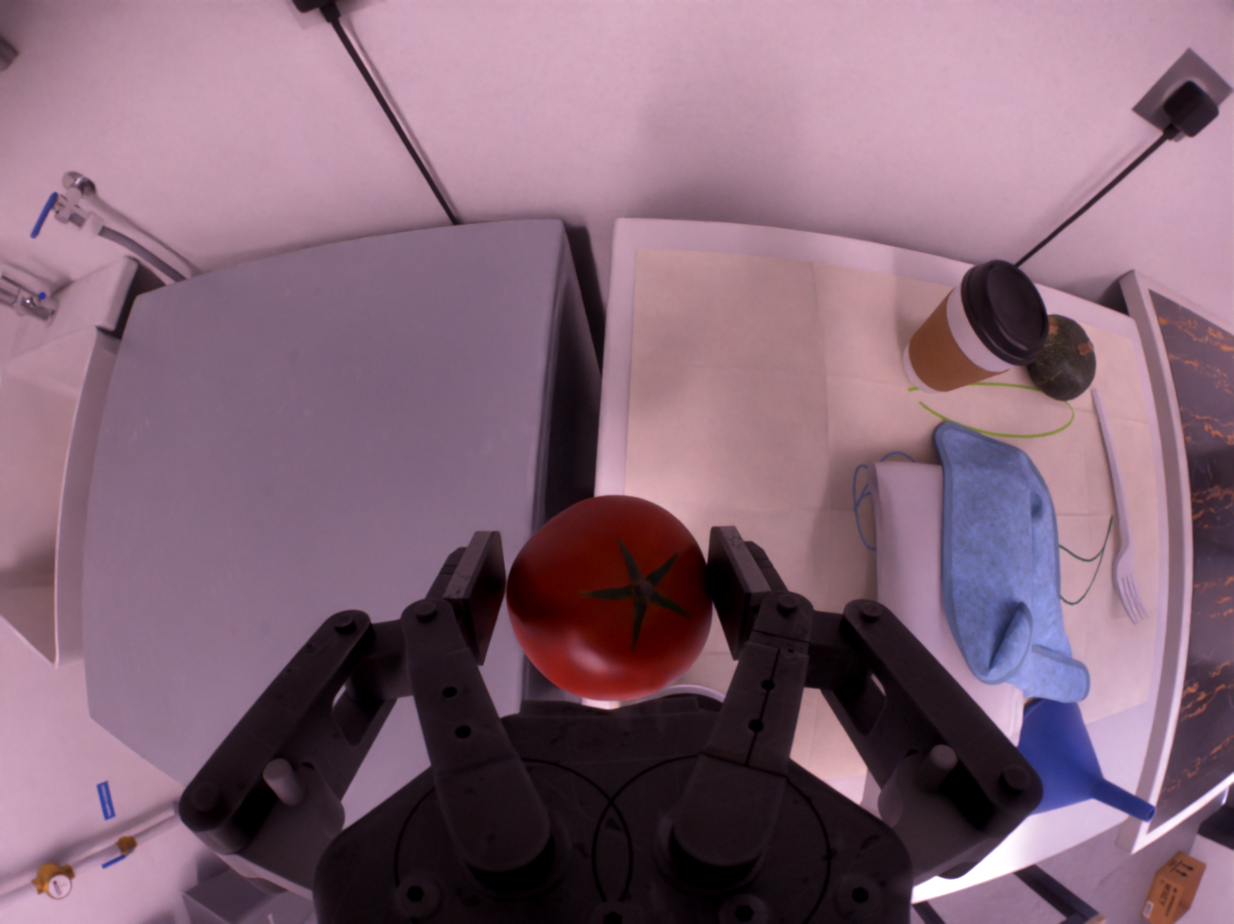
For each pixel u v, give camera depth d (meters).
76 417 0.348
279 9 0.164
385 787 0.267
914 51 0.187
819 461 0.284
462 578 0.107
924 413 0.283
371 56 0.225
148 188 0.291
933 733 0.057
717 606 0.126
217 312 0.349
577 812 0.052
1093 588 0.246
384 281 0.333
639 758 0.060
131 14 0.111
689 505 0.285
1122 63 0.109
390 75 0.246
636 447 0.294
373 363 0.320
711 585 0.134
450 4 0.193
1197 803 0.167
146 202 0.311
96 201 0.276
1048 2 0.105
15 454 0.449
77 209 0.245
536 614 0.114
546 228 0.328
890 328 0.295
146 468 0.329
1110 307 0.372
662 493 0.288
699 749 0.061
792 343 0.298
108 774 0.588
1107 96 0.140
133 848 0.529
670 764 0.059
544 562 0.119
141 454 0.332
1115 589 0.242
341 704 0.086
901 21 0.169
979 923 0.786
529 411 0.304
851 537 0.274
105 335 0.384
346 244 0.344
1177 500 0.251
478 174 0.369
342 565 0.296
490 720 0.061
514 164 0.357
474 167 0.359
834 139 0.289
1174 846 0.635
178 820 0.721
